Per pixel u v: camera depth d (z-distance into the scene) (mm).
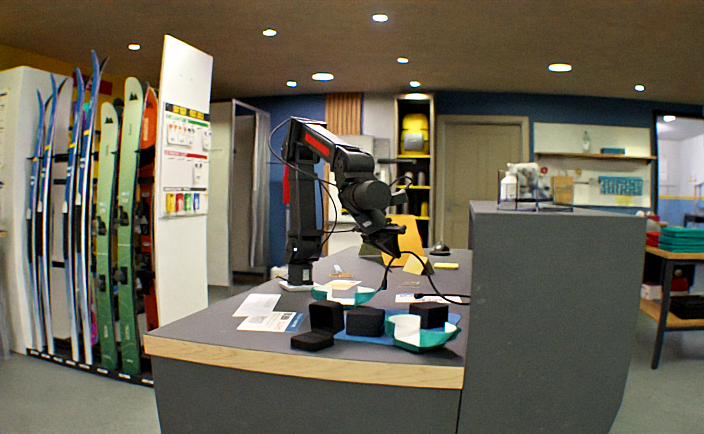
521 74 4334
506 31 3140
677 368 2573
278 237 5846
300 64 4298
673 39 2763
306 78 4868
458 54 3824
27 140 2699
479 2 2646
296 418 758
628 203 4936
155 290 2789
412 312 917
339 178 1042
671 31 2621
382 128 5517
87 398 2192
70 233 2608
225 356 774
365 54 3946
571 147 5052
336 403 741
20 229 2683
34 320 2778
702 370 2466
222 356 775
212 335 829
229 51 3814
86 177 2584
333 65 4333
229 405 783
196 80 2651
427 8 2814
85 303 2584
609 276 643
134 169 2531
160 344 801
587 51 3380
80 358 2634
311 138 1179
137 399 2272
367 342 815
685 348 2937
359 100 5509
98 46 3386
